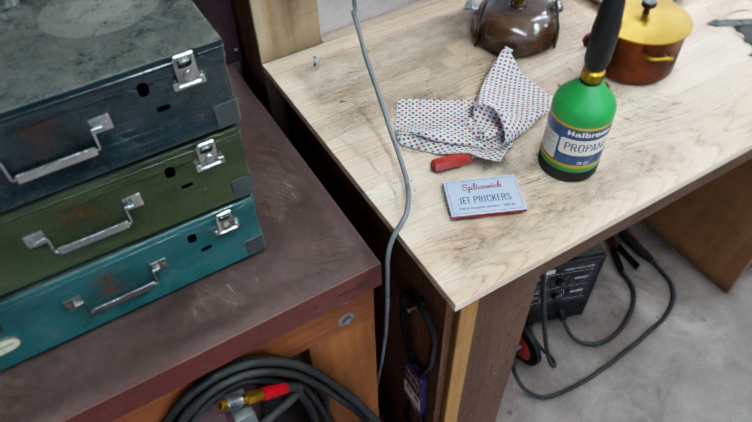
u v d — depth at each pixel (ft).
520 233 3.171
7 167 2.278
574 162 3.277
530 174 3.444
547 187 3.376
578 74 4.025
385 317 3.811
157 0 2.589
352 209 4.086
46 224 2.546
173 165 2.673
